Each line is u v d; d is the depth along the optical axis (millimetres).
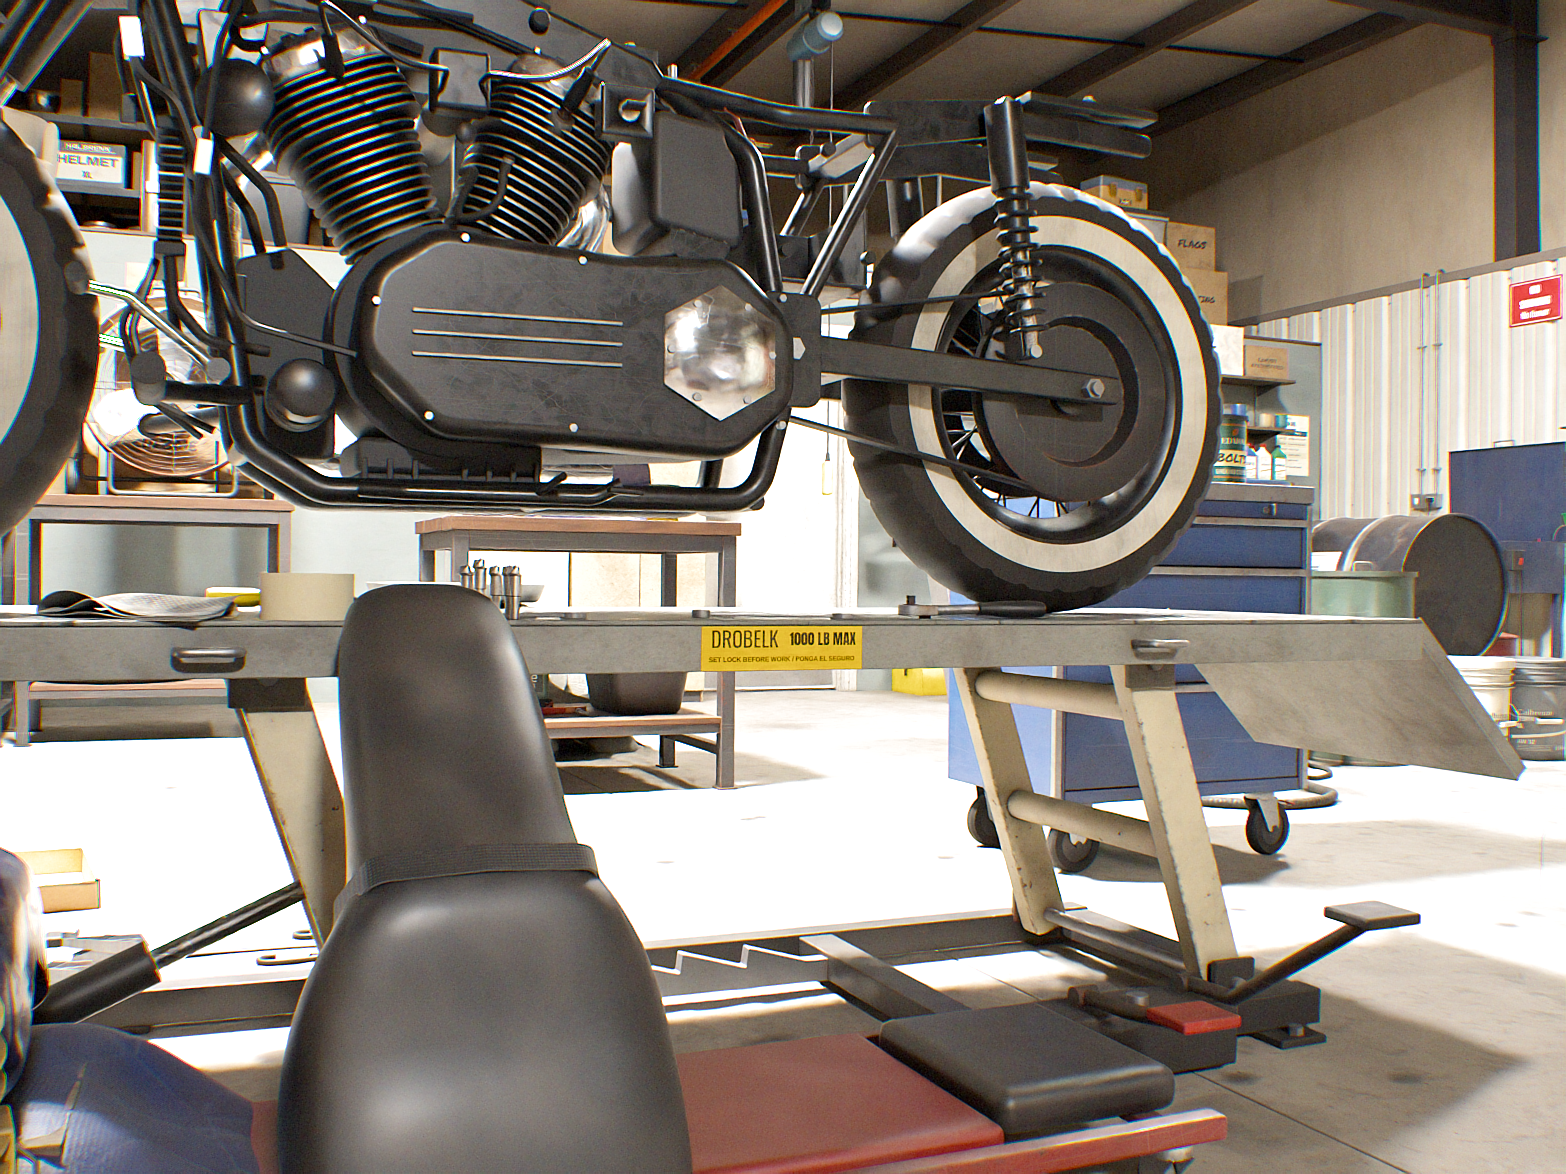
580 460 1955
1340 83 9903
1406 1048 1976
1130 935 2383
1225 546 3281
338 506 1900
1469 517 5470
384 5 1754
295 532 7120
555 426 1736
